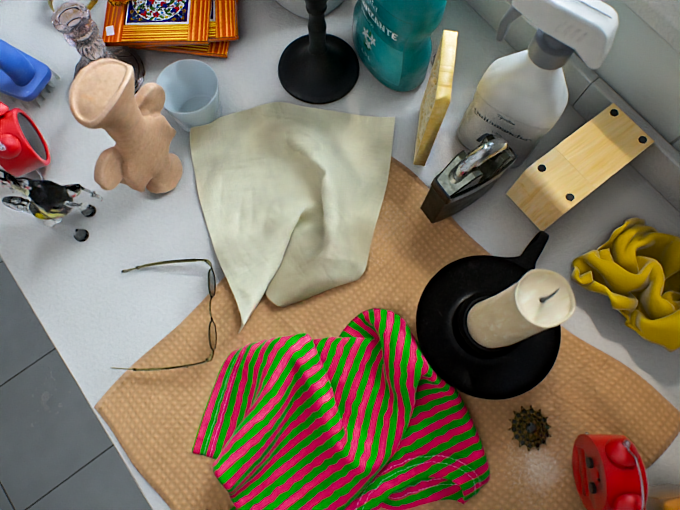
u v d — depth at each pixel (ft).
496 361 1.662
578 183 1.690
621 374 1.739
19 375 4.608
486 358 1.658
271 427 1.573
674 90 1.681
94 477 4.369
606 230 1.886
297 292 1.765
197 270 1.849
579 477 1.599
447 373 1.630
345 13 2.159
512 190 1.853
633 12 1.635
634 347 1.767
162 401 1.721
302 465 1.613
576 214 1.904
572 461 1.648
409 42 1.779
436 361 1.640
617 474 1.445
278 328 1.788
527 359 1.655
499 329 1.375
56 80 2.073
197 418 1.705
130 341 1.779
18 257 1.865
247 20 2.151
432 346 1.659
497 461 1.665
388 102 2.039
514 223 1.895
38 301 1.819
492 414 1.706
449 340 1.680
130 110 1.493
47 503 4.314
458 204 1.772
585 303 1.810
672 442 1.681
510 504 1.629
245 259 1.806
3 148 1.707
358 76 2.065
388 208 1.911
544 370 1.621
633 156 1.716
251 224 1.884
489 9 2.081
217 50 2.072
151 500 1.638
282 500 1.594
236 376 1.697
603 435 1.554
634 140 1.733
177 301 1.818
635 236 1.812
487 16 2.115
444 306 1.709
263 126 1.985
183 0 2.024
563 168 1.706
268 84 2.064
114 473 4.377
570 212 1.906
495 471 1.656
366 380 1.678
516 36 2.047
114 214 1.910
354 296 1.819
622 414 1.704
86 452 4.425
